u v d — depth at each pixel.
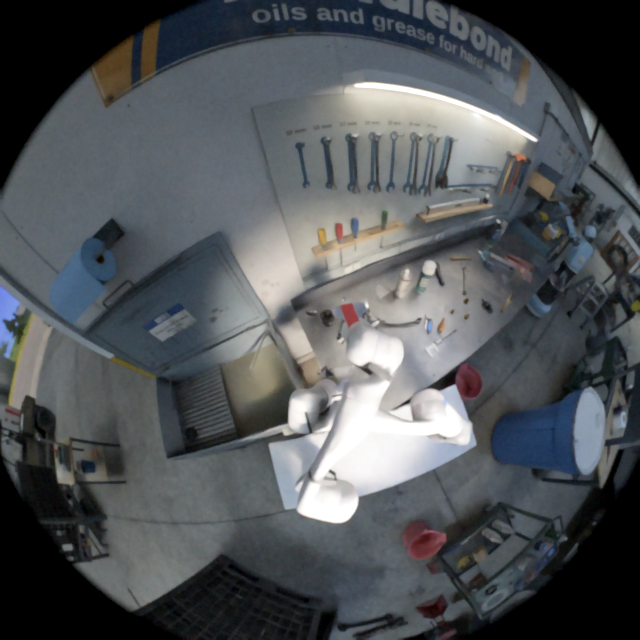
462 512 0.965
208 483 1.374
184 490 1.318
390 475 0.784
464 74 0.232
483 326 0.916
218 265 0.697
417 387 0.832
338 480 0.307
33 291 0.224
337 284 1.107
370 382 0.319
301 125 0.401
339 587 0.735
